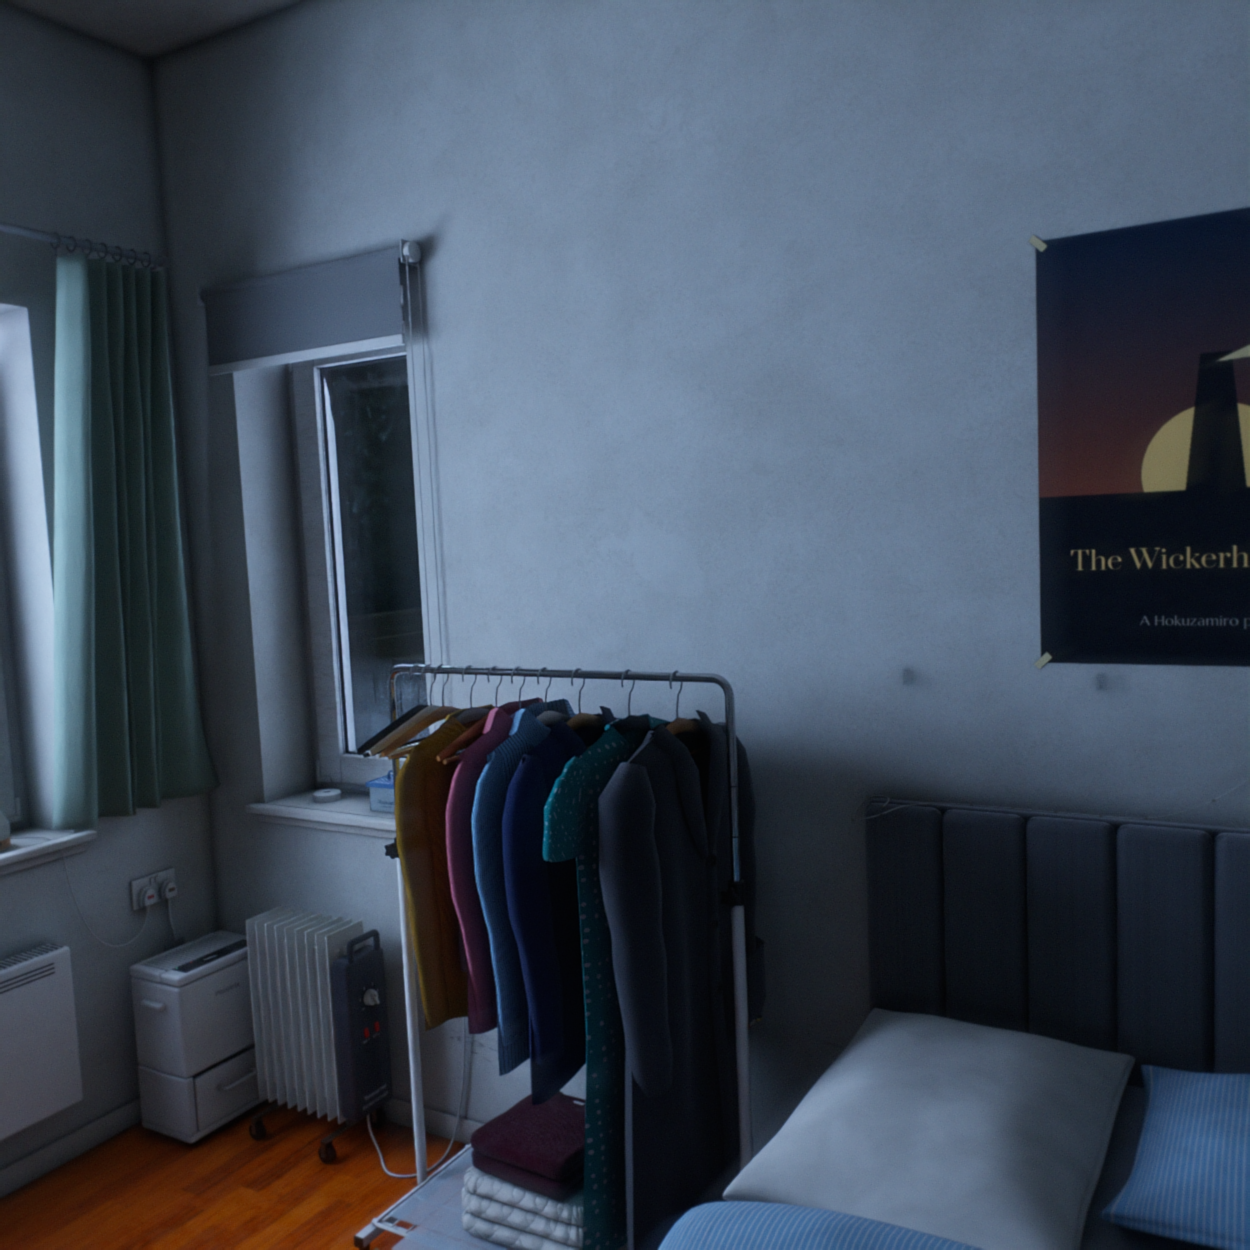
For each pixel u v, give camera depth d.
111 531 2.991
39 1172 2.975
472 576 2.857
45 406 2.993
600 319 2.596
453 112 2.747
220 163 3.165
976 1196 1.584
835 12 2.255
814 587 2.397
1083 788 2.161
